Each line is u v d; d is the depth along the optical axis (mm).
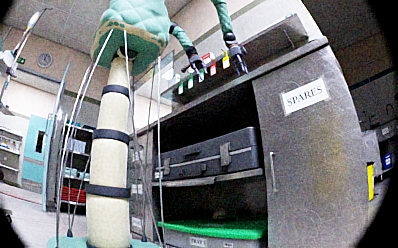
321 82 503
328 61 491
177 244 812
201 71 1452
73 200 2003
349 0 1897
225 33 1083
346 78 2949
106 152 589
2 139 3024
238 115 1049
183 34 1317
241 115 1051
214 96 847
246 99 877
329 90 477
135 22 715
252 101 897
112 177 568
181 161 924
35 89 4155
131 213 1116
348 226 310
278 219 493
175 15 2684
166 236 884
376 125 2225
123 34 709
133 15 709
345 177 375
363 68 2621
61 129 2560
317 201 420
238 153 699
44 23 2346
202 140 1479
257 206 1051
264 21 1393
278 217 496
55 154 2412
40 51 2563
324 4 2181
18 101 3656
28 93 3954
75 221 1555
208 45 1867
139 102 4907
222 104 921
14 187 2743
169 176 962
